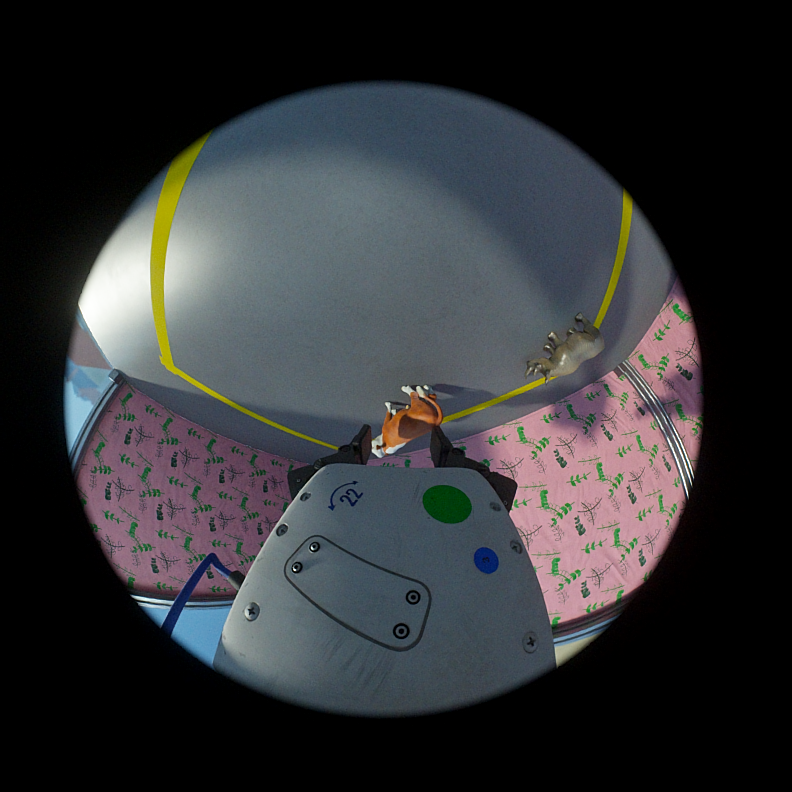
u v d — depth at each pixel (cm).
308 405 22.1
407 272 8.2
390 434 18.2
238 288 6.7
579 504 12.1
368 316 11.1
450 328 12.2
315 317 10.6
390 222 5.2
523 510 22.0
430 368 16.7
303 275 7.5
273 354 13.1
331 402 21.7
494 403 24.9
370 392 20.1
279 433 32.9
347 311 10.6
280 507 48.8
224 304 7.2
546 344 12.2
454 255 6.8
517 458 30.0
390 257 7.2
